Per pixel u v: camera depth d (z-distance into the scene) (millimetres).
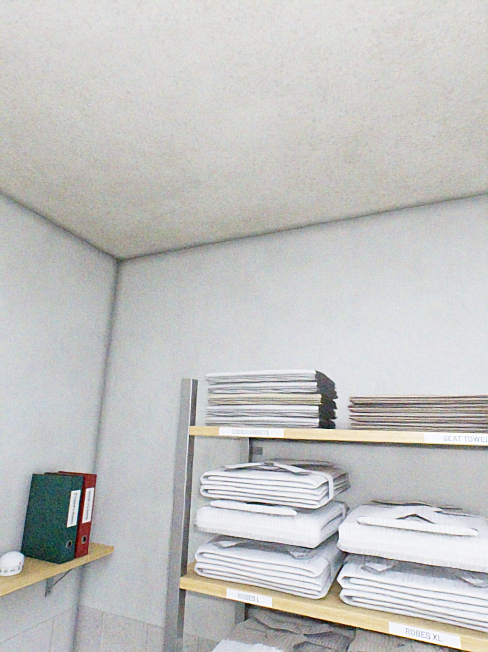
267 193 1268
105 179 1218
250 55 801
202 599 1286
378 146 1046
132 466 1518
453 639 677
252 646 939
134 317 1697
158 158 1116
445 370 1163
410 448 1150
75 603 1454
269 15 722
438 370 1170
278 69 830
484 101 896
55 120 987
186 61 818
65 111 957
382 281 1302
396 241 1316
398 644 826
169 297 1646
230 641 992
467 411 788
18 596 1257
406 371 1205
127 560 1429
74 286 1565
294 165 1130
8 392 1279
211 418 1016
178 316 1604
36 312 1397
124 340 1688
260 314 1455
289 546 892
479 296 1174
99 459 1588
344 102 909
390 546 769
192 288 1610
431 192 1239
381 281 1304
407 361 1211
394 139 1019
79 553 1259
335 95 891
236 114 952
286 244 1483
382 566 783
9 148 1092
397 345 1234
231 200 1312
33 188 1275
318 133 1006
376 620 729
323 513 910
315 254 1424
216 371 1471
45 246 1454
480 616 684
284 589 828
